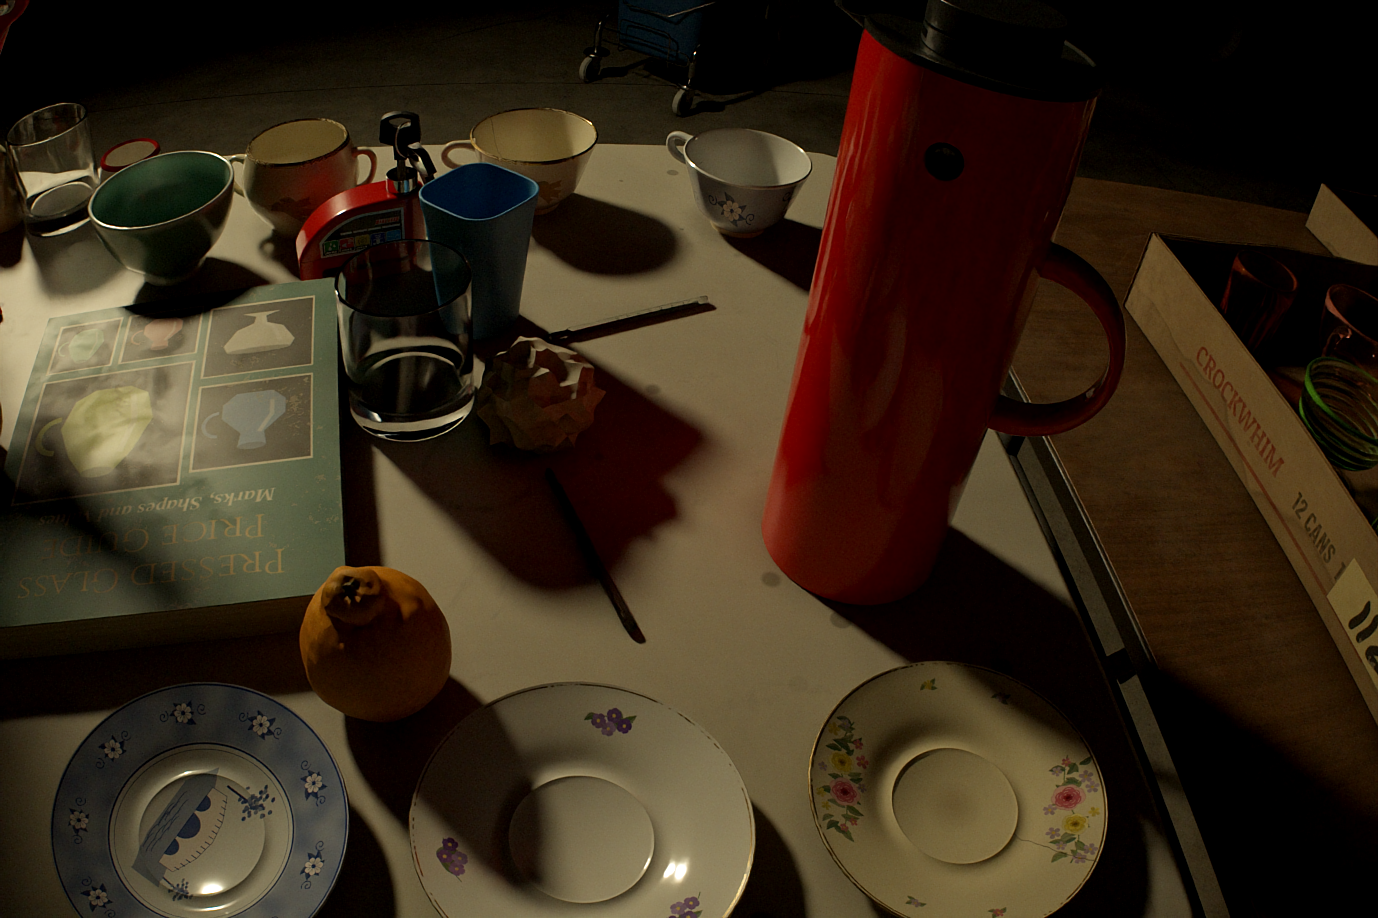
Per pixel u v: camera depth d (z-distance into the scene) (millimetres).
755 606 535
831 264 438
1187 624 554
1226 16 3405
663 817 436
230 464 527
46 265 690
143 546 478
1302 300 810
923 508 495
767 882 424
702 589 539
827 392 468
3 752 406
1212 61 3477
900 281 411
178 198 702
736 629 523
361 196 664
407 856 413
